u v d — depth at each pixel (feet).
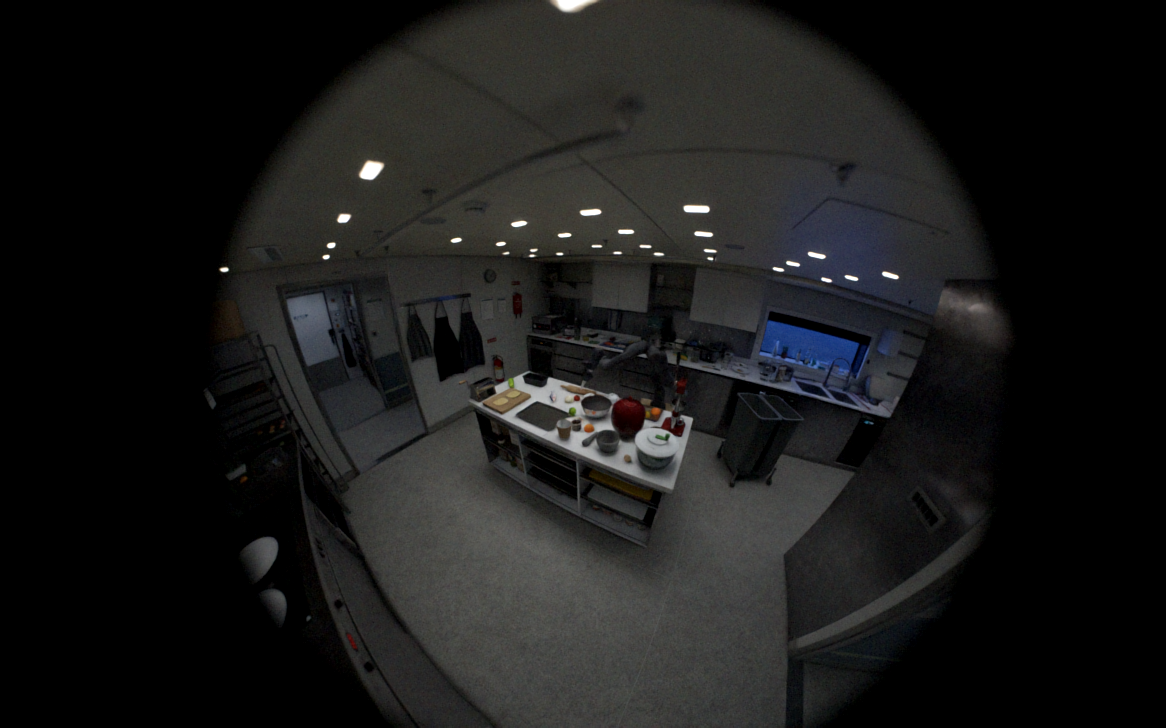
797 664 2.213
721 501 6.432
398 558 3.764
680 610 3.654
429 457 7.102
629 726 1.755
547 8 0.306
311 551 1.462
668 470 4.162
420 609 2.954
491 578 3.997
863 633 1.465
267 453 2.206
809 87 0.455
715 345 10.246
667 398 9.995
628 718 1.872
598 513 5.732
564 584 4.146
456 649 2.507
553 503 6.206
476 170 1.556
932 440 1.658
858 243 1.942
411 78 0.464
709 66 0.522
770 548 4.784
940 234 0.887
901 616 1.125
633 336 11.957
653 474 4.061
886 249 1.731
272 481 1.956
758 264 5.928
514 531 5.225
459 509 5.504
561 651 2.869
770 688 1.977
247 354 2.391
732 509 6.121
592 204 2.764
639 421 4.759
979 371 1.095
